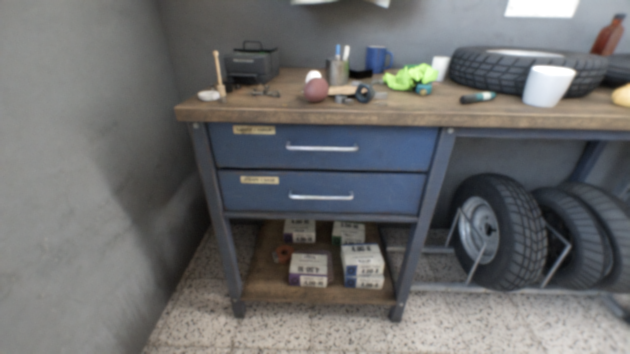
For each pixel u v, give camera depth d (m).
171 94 1.144
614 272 0.993
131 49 0.898
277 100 0.685
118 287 0.862
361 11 1.034
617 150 1.305
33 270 0.602
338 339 1.033
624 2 1.003
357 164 0.740
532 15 1.025
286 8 1.034
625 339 1.048
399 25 1.055
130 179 0.906
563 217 1.045
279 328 1.067
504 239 0.960
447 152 0.701
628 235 0.940
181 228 1.253
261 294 1.042
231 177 0.770
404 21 1.048
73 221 0.698
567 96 0.726
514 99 0.726
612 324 1.099
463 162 1.355
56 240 0.653
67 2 0.669
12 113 0.554
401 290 0.986
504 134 0.678
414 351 1.000
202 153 0.717
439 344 1.023
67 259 0.683
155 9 1.022
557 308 1.157
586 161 1.282
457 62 0.864
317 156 0.730
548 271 1.158
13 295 0.563
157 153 1.054
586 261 0.978
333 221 1.419
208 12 1.046
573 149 1.307
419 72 0.760
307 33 1.076
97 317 0.781
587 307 1.163
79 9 0.702
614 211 0.976
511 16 1.033
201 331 1.052
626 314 1.097
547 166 1.357
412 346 1.015
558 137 0.679
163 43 1.079
